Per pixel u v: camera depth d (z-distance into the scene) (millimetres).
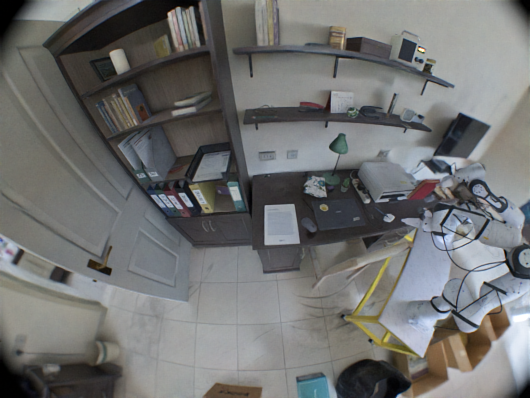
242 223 1256
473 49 385
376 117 757
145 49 471
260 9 367
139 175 798
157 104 713
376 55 489
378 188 953
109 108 490
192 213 1115
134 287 662
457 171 601
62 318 526
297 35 551
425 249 839
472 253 1214
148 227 954
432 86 678
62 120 336
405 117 777
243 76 703
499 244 271
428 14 345
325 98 825
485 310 235
